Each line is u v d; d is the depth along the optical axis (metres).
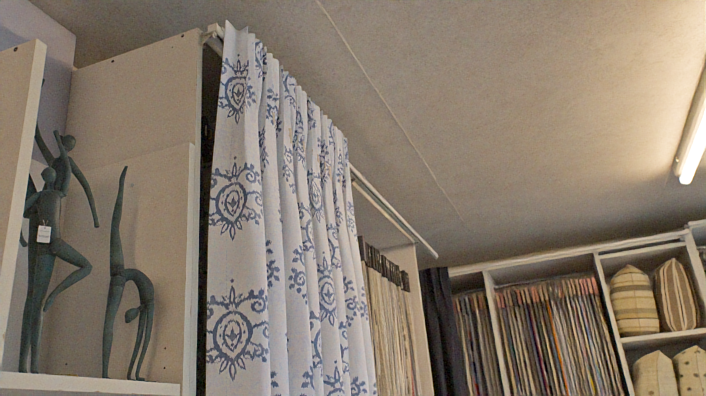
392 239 2.655
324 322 1.308
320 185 1.483
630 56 1.656
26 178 0.744
